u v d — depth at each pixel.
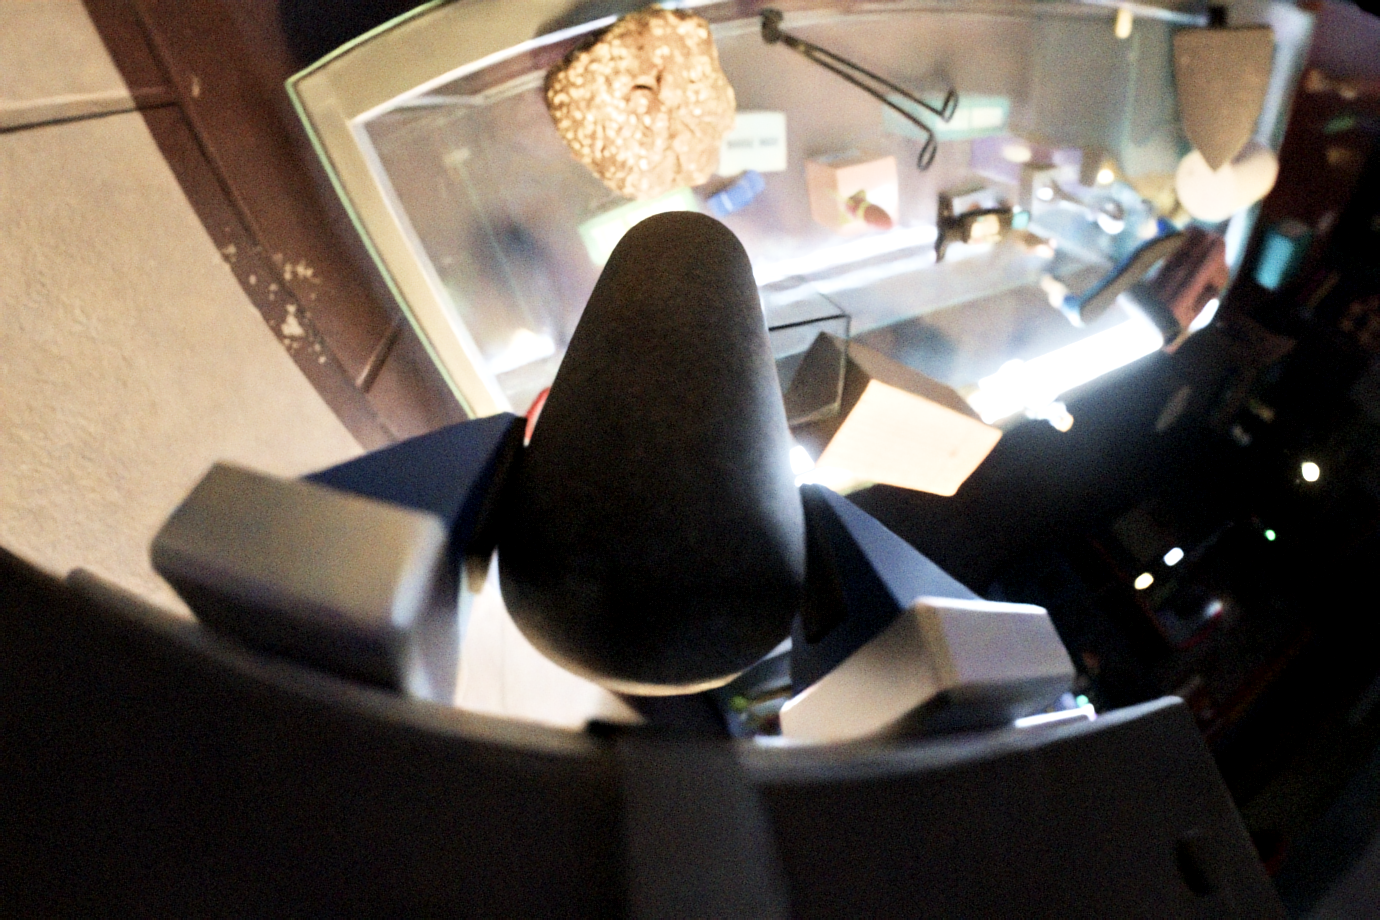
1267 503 4.521
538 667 0.387
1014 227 0.343
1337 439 3.182
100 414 0.091
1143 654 2.859
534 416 0.374
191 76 0.131
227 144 0.162
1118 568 3.179
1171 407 1.710
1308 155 0.315
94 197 0.088
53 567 0.066
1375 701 0.982
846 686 0.050
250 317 0.176
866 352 0.387
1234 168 0.256
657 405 0.053
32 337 0.068
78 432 0.082
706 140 0.248
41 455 0.068
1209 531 3.084
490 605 0.347
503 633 0.350
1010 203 0.333
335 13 0.283
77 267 0.084
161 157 0.120
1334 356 1.409
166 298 0.125
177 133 0.127
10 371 0.060
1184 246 0.385
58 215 0.075
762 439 0.056
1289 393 3.774
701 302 0.078
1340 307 1.412
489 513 0.051
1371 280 1.219
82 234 0.085
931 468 0.407
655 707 0.765
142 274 0.113
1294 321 1.653
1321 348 1.493
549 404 0.065
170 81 0.119
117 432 0.097
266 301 0.189
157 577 0.101
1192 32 0.200
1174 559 2.967
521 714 0.322
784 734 0.059
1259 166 0.249
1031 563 3.476
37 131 0.062
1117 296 0.352
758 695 1.602
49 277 0.073
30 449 0.065
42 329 0.071
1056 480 2.741
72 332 0.082
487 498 0.052
